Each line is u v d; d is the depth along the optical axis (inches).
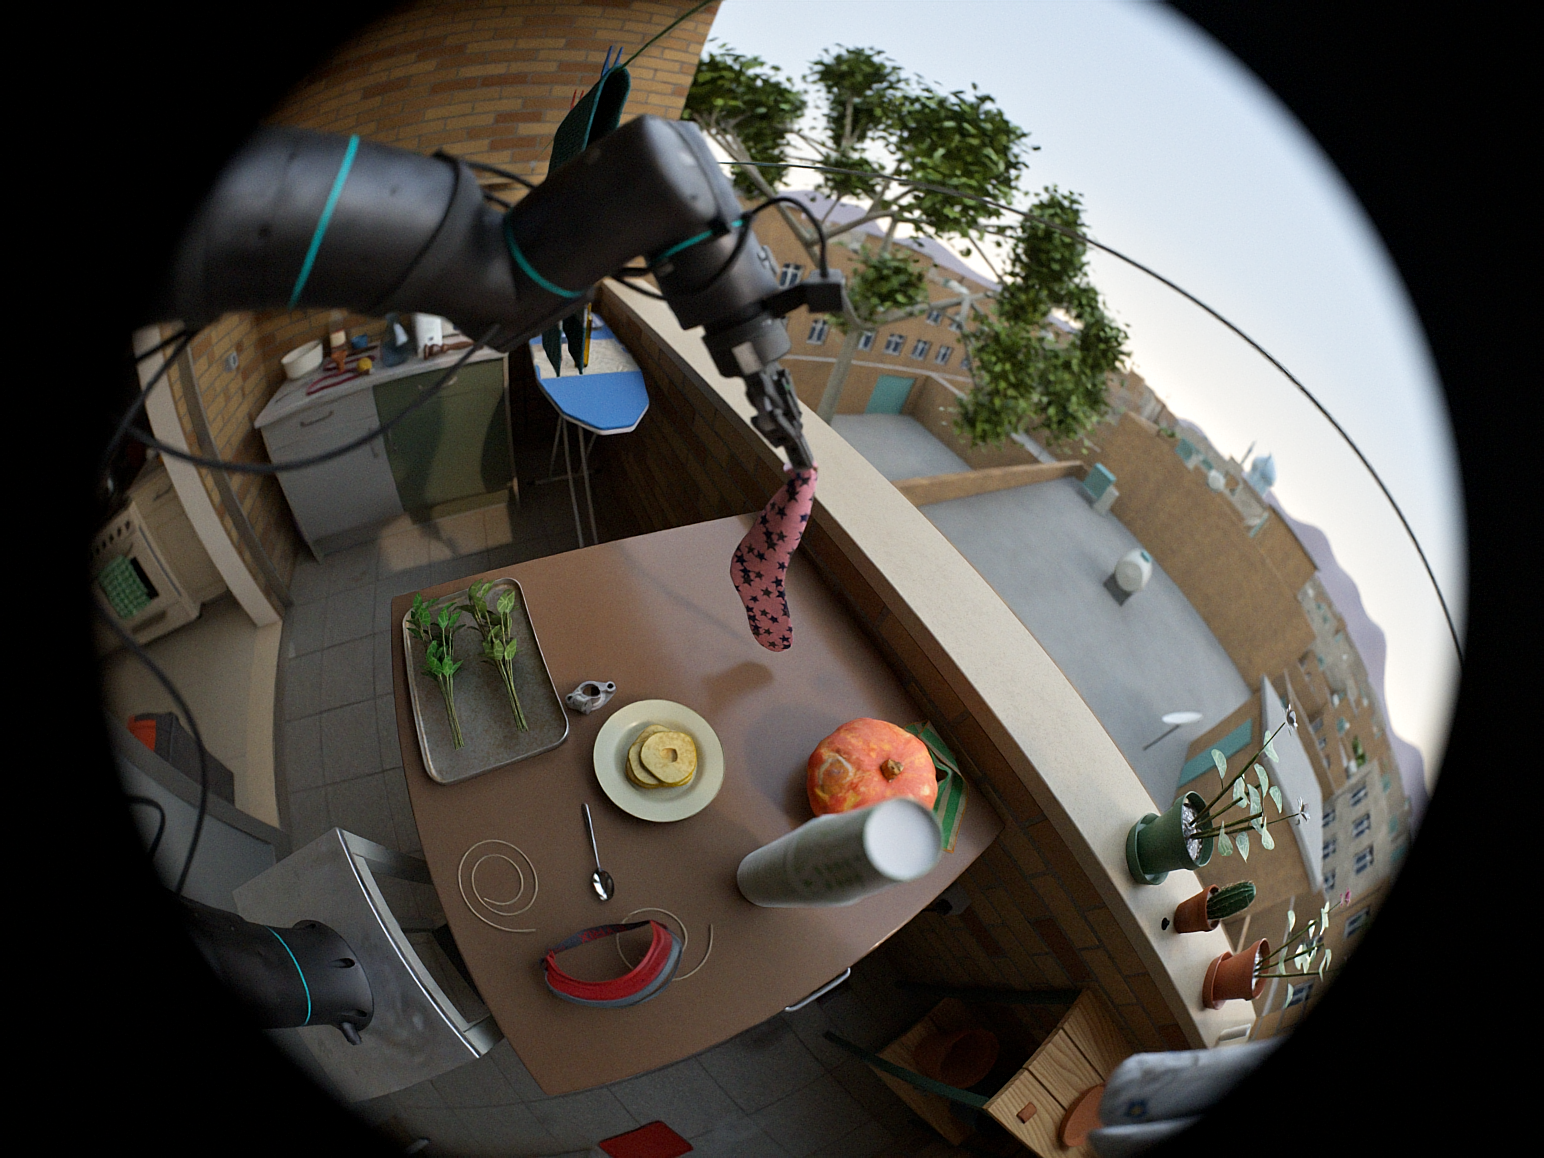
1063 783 19.87
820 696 26.03
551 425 85.55
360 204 2.95
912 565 29.36
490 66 20.37
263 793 22.86
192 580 23.79
